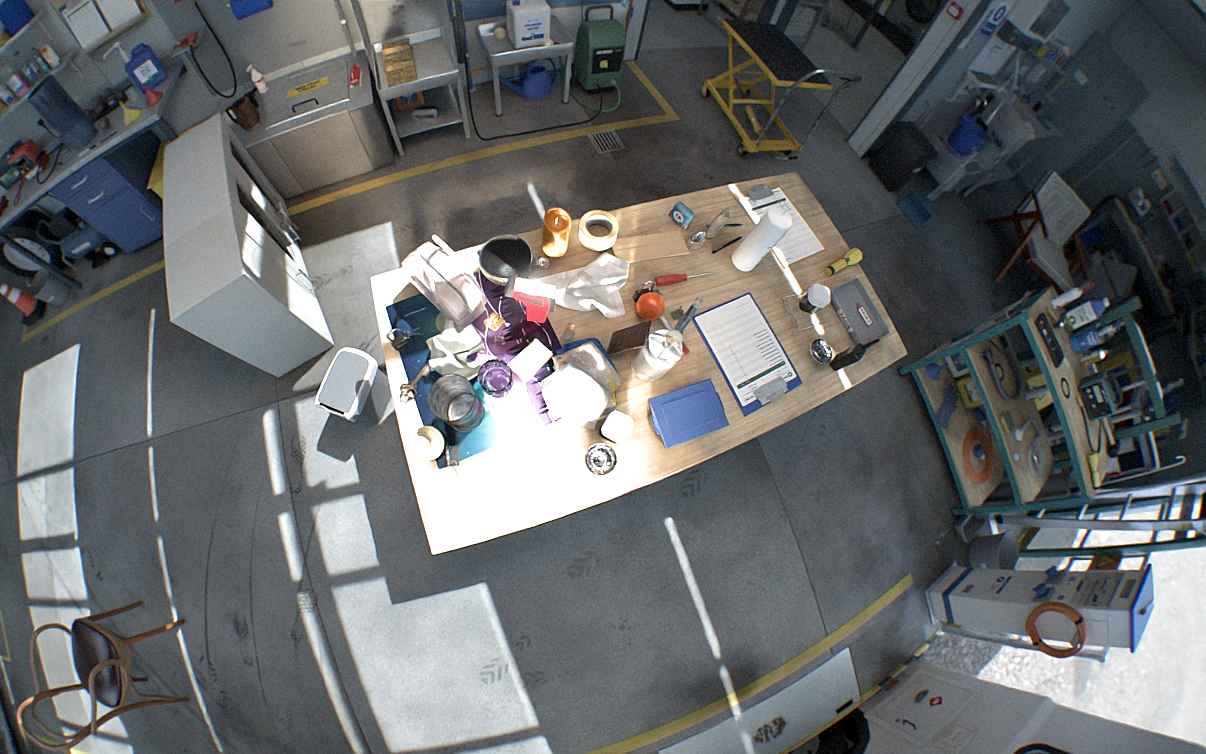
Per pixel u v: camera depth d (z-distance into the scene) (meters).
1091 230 1.981
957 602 1.171
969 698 0.804
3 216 1.250
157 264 2.114
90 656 0.812
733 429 0.992
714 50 2.967
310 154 2.056
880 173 2.407
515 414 1.009
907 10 3.025
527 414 1.009
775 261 1.193
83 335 1.909
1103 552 0.696
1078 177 2.152
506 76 2.699
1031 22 1.040
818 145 2.538
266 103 1.958
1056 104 1.922
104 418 1.706
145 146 1.833
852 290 1.155
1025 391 1.295
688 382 1.042
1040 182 1.750
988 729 0.585
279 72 2.036
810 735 1.151
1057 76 1.775
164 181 1.399
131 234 1.973
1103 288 1.572
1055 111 1.966
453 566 1.541
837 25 3.492
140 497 1.556
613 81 2.518
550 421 1.003
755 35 2.045
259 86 1.951
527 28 2.088
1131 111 1.165
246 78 1.952
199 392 1.799
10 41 0.765
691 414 0.932
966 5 1.211
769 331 1.095
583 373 0.997
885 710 1.096
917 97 1.903
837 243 1.230
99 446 1.639
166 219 1.310
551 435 0.990
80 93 1.393
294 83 2.000
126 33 1.304
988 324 1.312
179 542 1.491
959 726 0.710
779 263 1.190
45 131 1.402
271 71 1.993
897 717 1.003
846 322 1.090
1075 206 1.577
